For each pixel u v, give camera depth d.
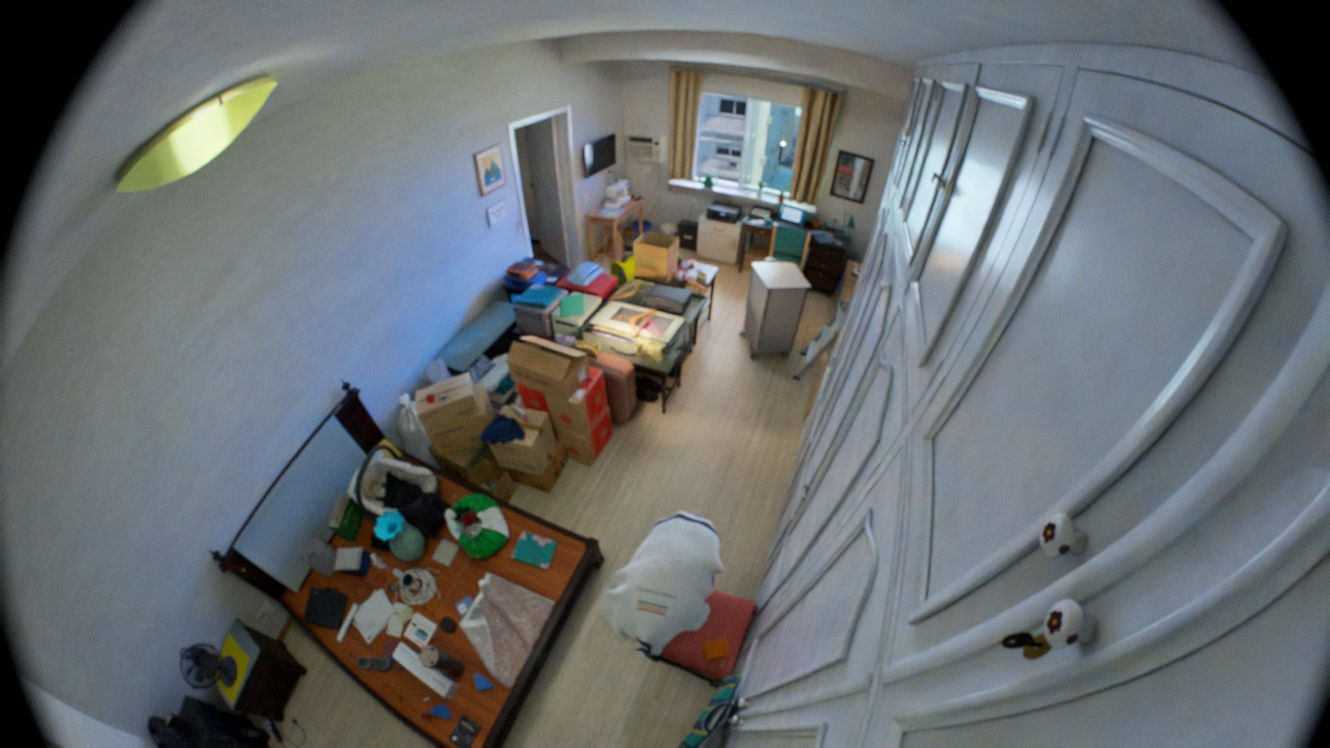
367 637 2.083
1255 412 0.068
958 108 0.674
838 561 0.992
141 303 0.820
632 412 3.735
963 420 0.524
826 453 1.786
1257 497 0.064
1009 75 0.397
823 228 4.736
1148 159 0.138
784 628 1.337
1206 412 0.114
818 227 4.768
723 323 4.584
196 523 1.433
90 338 0.524
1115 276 0.217
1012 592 0.294
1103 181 0.216
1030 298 0.379
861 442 1.182
